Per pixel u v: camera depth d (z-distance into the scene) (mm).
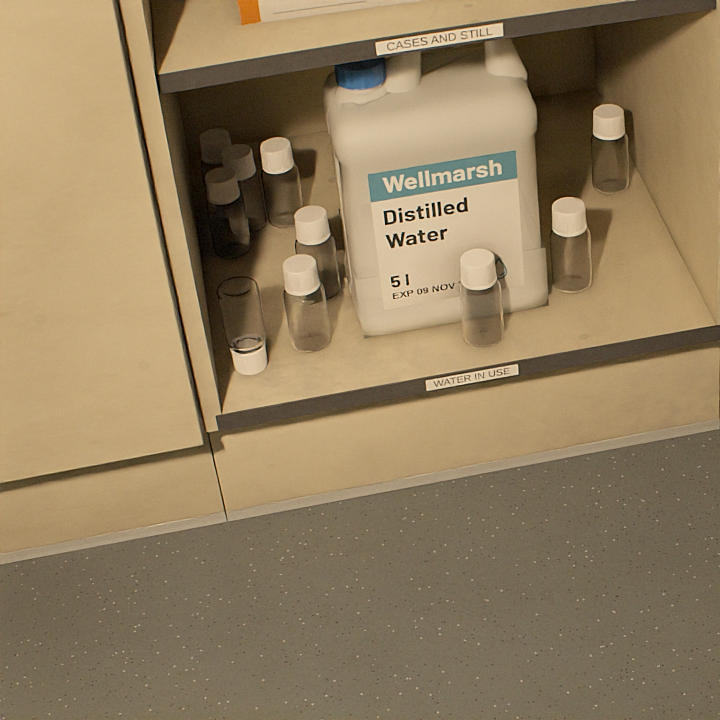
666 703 1583
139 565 1725
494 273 1658
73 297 1489
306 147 1982
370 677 1612
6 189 1407
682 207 1764
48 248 1453
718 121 1574
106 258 1474
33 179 1409
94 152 1409
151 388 1569
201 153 1980
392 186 1609
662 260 1800
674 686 1598
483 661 1625
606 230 1842
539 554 1728
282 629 1659
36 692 1601
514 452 1813
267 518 1773
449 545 1740
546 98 2049
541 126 2001
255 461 1735
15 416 1549
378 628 1658
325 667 1622
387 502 1788
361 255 1654
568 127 1998
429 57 1649
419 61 1597
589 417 1810
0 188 1405
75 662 1629
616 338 1705
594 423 1816
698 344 1786
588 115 2017
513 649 1636
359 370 1677
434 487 1803
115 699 1594
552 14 1475
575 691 1596
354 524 1764
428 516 1771
